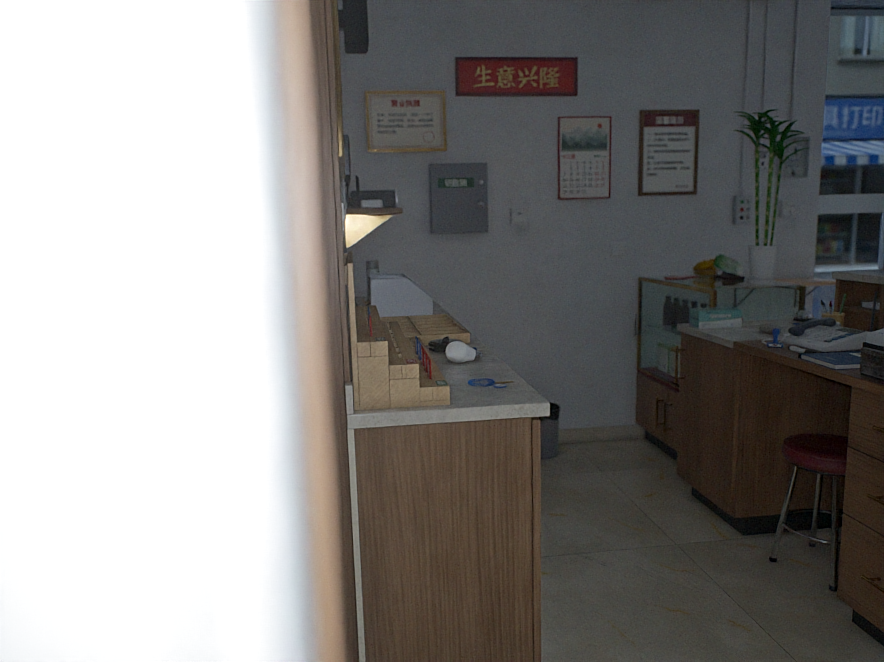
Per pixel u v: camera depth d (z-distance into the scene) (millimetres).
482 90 3496
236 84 102
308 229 296
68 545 97
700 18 3595
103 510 96
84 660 100
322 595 324
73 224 90
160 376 97
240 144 104
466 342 2088
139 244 92
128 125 89
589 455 3652
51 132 88
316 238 315
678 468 3080
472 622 1441
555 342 3773
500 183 3594
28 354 92
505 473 1397
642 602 2241
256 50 128
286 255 291
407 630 1424
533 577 1445
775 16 3645
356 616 1436
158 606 100
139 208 92
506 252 3657
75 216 90
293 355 300
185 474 103
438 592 1419
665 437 3529
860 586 1977
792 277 3897
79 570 97
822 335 2362
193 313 100
